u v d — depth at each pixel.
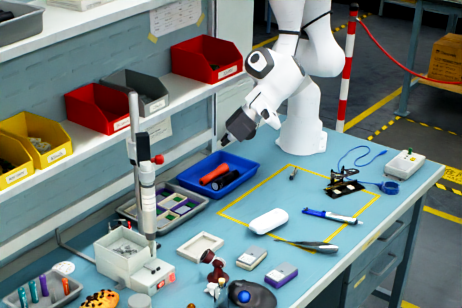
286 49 1.985
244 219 2.070
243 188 2.216
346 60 3.538
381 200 2.146
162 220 2.047
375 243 2.235
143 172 1.597
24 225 1.874
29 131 1.730
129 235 1.870
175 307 1.750
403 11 6.399
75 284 1.789
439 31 5.919
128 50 1.911
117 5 1.538
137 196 1.830
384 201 2.141
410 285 3.062
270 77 1.869
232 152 2.416
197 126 2.318
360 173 2.285
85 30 1.449
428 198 3.654
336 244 1.959
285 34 1.982
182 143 2.268
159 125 2.153
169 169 2.332
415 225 2.470
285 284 1.816
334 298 2.253
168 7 1.961
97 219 2.090
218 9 2.313
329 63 2.155
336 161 2.354
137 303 1.702
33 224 1.894
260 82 1.895
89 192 2.028
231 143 2.472
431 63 4.432
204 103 2.293
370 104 4.644
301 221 2.056
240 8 2.407
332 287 2.233
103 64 1.858
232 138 1.926
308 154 2.390
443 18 6.231
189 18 2.054
